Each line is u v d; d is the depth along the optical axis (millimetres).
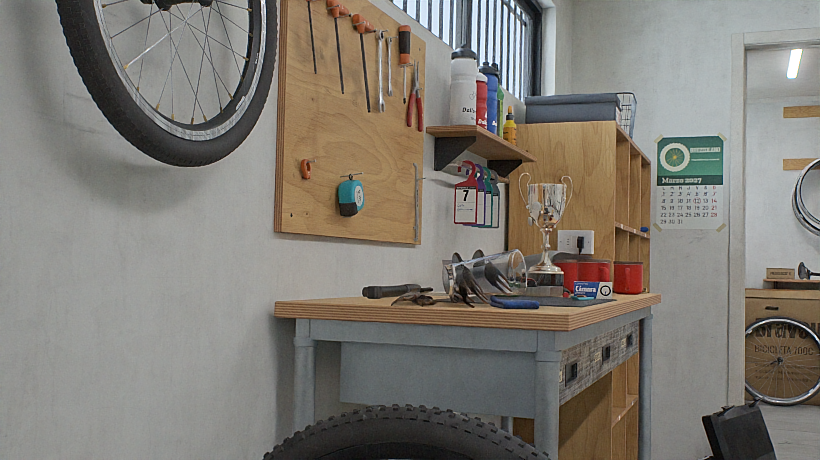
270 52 1447
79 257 1185
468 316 1497
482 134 2447
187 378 1415
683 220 4189
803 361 6650
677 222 4198
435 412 1233
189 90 1414
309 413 1636
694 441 4129
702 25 4199
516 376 1568
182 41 1396
